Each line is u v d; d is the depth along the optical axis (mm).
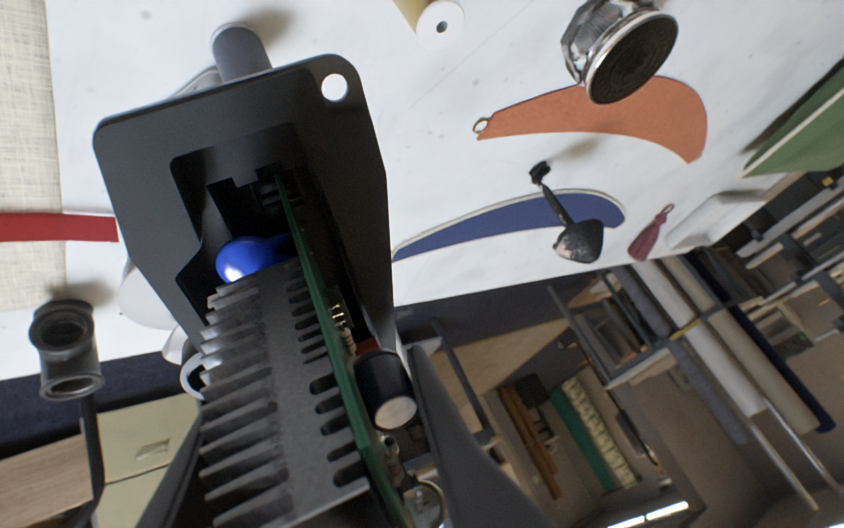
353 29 337
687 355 2597
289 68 105
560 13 412
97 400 2107
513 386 6969
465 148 507
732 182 1020
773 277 4391
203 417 89
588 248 531
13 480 819
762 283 4466
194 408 2207
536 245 817
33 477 828
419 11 292
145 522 71
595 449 8748
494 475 65
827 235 2213
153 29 281
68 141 312
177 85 314
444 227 616
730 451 4733
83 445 872
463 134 487
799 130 776
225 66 284
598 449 8861
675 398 4850
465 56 404
